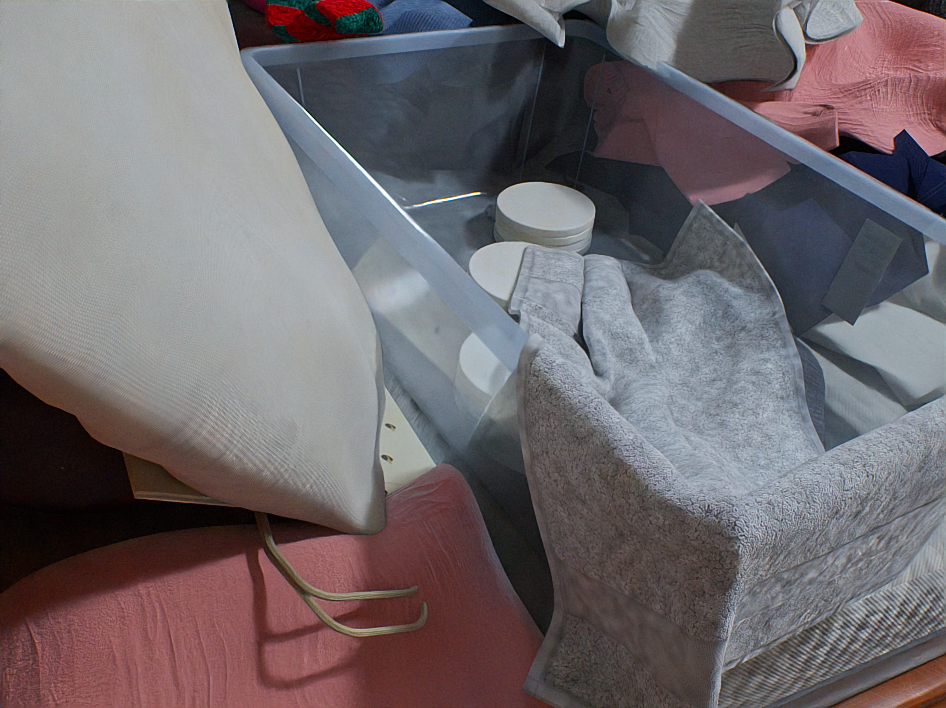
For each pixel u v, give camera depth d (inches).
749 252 30.86
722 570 14.83
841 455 16.55
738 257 31.31
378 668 18.11
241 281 15.18
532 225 32.88
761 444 26.24
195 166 15.26
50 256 11.37
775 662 23.21
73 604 16.34
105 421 12.99
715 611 15.01
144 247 12.76
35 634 16.03
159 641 16.47
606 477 16.16
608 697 18.39
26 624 16.18
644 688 17.21
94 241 12.10
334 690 17.68
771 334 28.58
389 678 18.06
